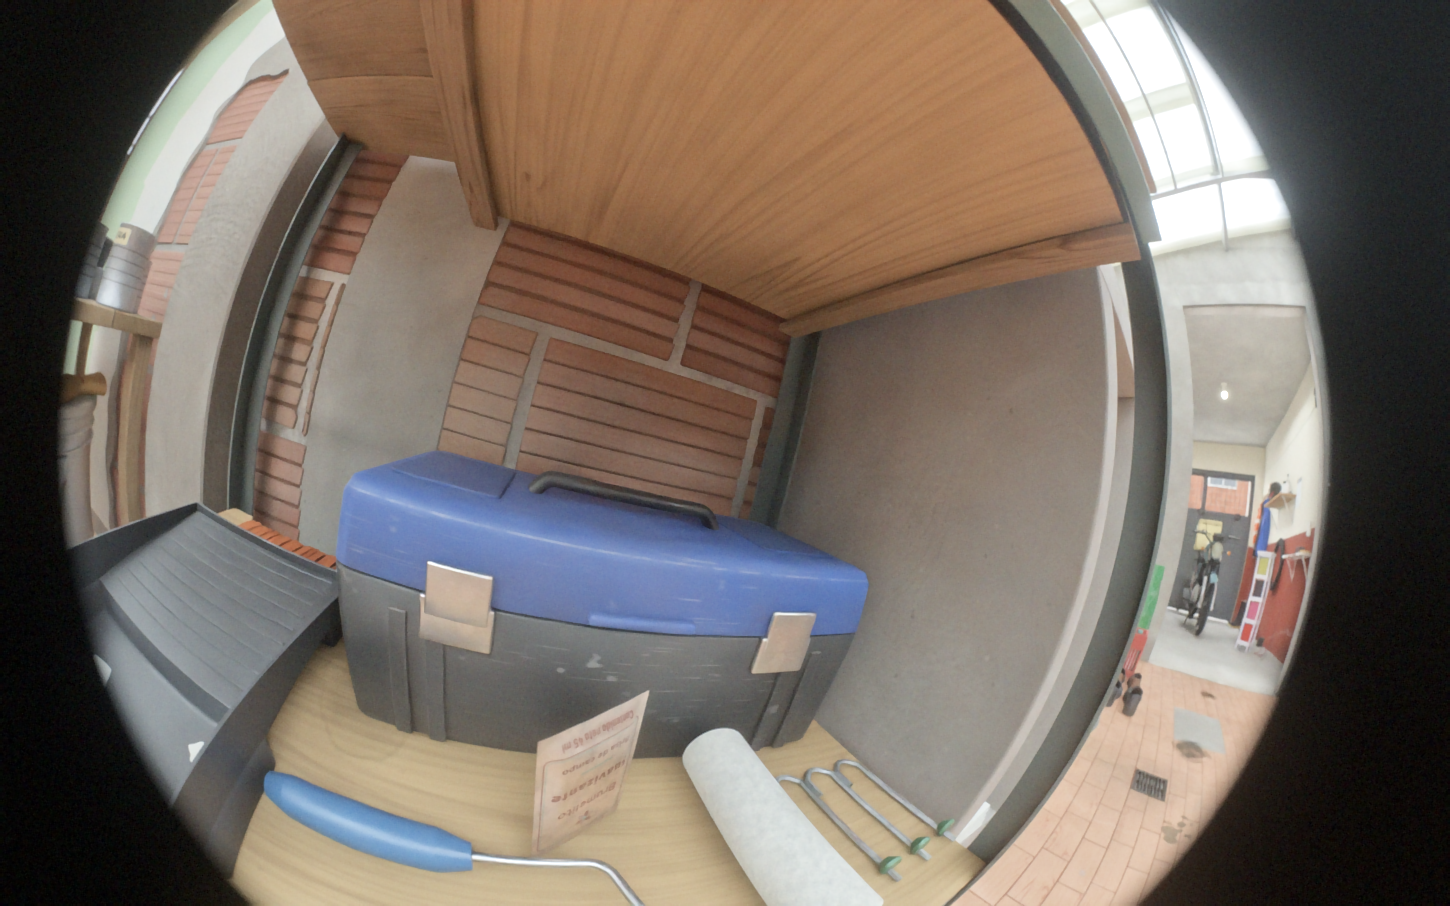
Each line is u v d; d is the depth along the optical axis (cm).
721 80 15.0
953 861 12.0
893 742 27.6
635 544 23.0
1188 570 207.9
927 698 26.7
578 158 24.1
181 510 12.5
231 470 24.2
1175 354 104.2
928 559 32.2
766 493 52.9
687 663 23.8
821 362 56.3
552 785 12.4
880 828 17.3
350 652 15.9
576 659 21.1
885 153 17.0
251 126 14.8
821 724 36.7
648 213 30.9
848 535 43.2
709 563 24.3
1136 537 12.7
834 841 16.4
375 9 9.3
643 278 48.4
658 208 29.8
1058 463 22.0
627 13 10.9
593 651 21.5
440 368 40.3
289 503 32.5
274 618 14.6
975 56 8.0
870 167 18.6
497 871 9.9
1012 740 17.5
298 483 32.9
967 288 25.2
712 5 10.0
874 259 28.6
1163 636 121.5
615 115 19.0
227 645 9.4
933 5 6.4
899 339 42.2
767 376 56.2
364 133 26.9
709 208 28.3
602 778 15.3
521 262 42.7
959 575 28.5
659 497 32.5
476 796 14.8
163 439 15.6
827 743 29.1
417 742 16.8
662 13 10.8
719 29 11.5
